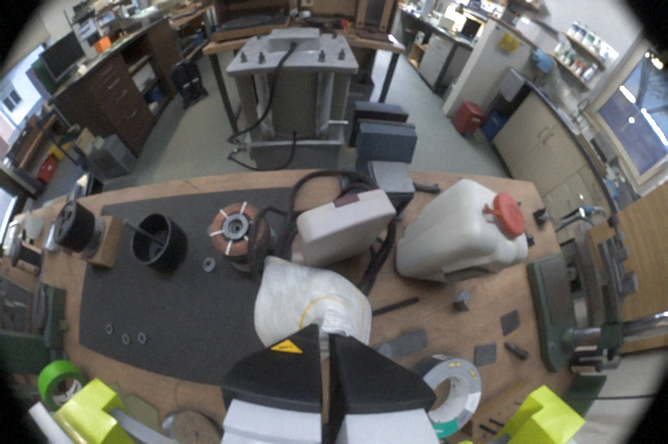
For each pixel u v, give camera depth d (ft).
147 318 0.771
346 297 0.463
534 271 1.053
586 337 0.593
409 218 1.211
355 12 3.086
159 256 0.755
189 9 4.865
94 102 2.231
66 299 0.636
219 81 3.266
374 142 0.939
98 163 3.271
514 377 0.789
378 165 0.970
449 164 5.202
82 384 0.398
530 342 0.893
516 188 1.503
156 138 4.700
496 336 0.920
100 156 3.115
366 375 0.166
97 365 0.543
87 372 0.486
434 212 0.783
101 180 3.870
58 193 3.380
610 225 0.544
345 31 2.906
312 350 0.213
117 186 3.857
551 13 2.111
